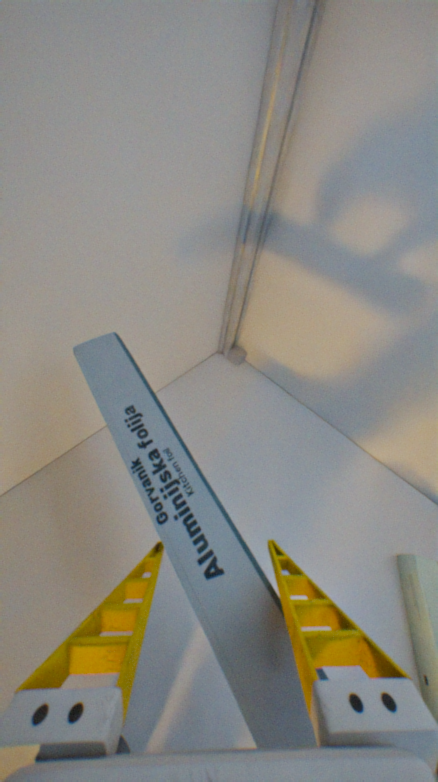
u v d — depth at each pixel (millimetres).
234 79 285
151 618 359
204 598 135
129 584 131
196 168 317
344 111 305
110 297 341
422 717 81
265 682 120
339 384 528
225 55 264
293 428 589
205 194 351
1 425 340
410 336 387
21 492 432
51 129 204
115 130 234
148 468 170
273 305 533
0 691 304
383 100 280
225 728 310
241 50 272
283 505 480
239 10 249
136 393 201
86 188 245
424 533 485
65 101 200
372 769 67
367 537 466
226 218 410
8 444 369
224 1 236
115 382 206
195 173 320
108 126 229
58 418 411
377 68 271
